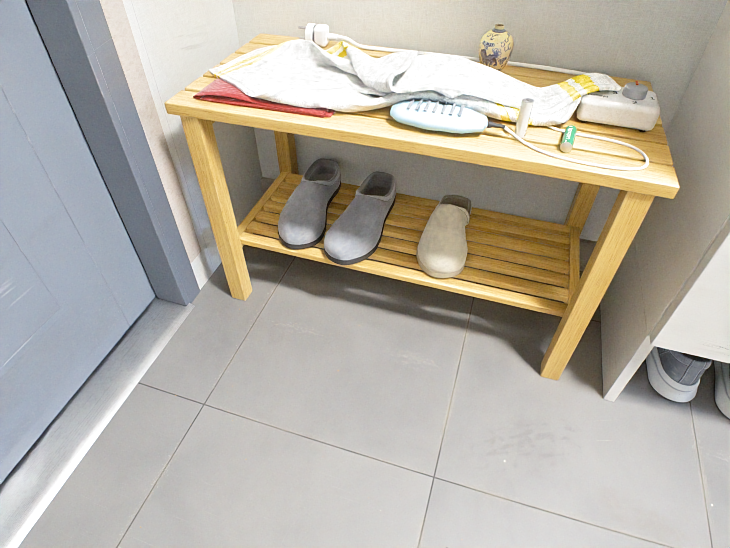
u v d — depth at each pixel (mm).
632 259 824
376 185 987
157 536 657
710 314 598
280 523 671
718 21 659
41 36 599
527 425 777
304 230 854
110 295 835
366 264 845
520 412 794
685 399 793
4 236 617
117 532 660
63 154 678
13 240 631
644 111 596
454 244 808
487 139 603
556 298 797
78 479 713
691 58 706
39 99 621
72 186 706
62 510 680
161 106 758
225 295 982
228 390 824
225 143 961
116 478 715
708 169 599
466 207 937
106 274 815
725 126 575
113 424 778
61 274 722
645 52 721
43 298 699
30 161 630
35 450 734
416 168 998
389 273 831
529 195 957
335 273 1027
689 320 615
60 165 677
